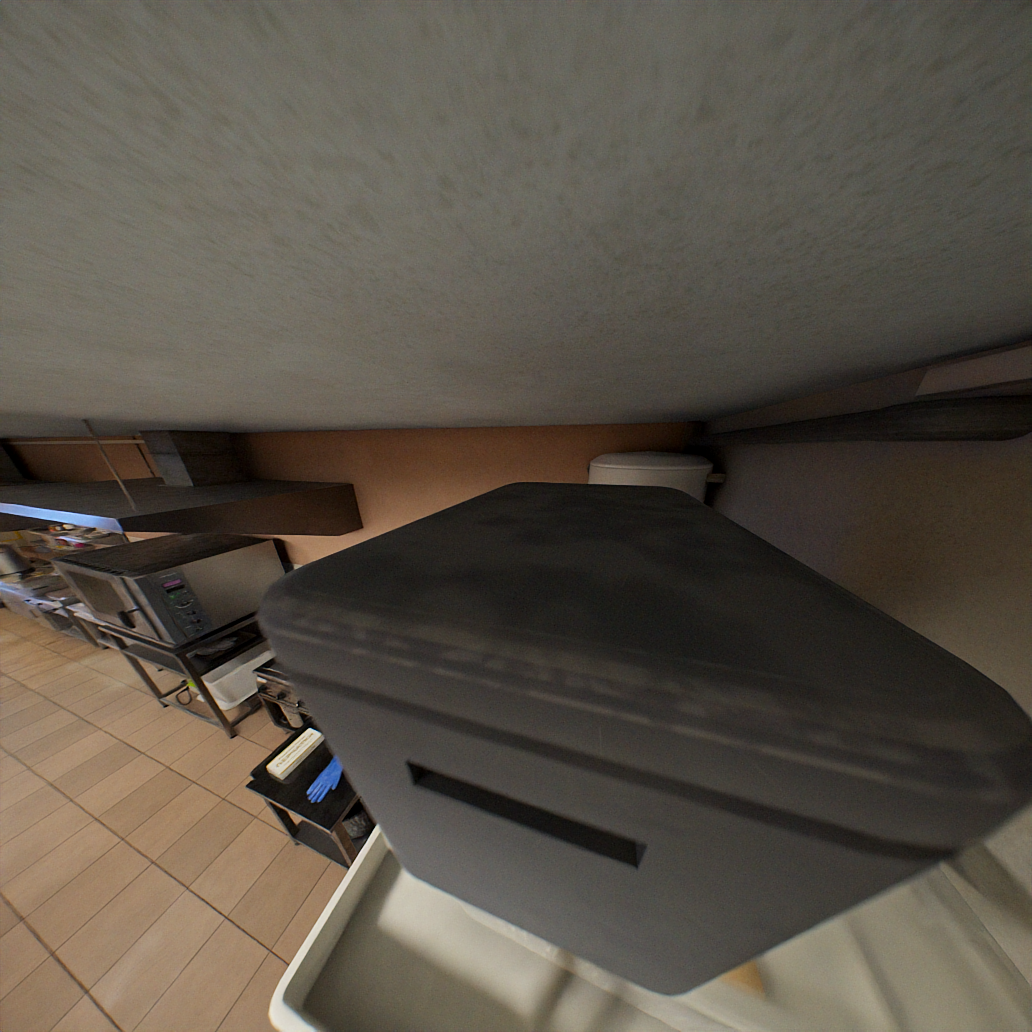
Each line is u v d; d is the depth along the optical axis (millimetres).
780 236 141
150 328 248
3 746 2314
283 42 72
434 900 420
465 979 357
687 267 165
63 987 1282
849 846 73
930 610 339
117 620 2095
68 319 230
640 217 129
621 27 70
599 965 181
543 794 105
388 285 183
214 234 138
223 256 154
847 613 104
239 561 2232
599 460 1124
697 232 138
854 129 93
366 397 610
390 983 355
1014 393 290
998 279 178
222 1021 1205
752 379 452
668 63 77
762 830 79
